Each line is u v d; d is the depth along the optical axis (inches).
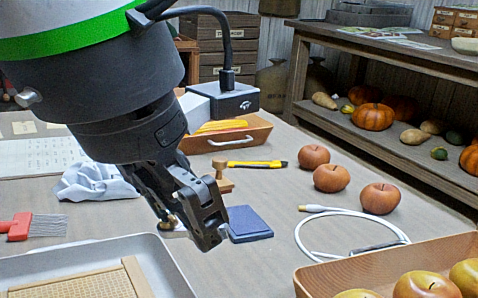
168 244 26.84
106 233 27.61
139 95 10.41
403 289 20.93
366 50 99.65
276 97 140.10
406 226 30.06
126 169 13.79
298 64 124.99
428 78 119.00
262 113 51.92
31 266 23.24
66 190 30.29
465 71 78.90
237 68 128.27
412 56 88.64
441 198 95.20
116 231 27.86
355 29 103.21
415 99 124.02
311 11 146.89
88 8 8.86
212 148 40.00
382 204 30.27
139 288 21.45
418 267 24.47
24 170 34.71
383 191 30.48
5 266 22.75
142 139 11.60
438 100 117.35
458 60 77.44
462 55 80.31
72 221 28.68
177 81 11.21
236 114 13.94
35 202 30.68
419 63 87.42
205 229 12.95
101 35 9.25
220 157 32.88
